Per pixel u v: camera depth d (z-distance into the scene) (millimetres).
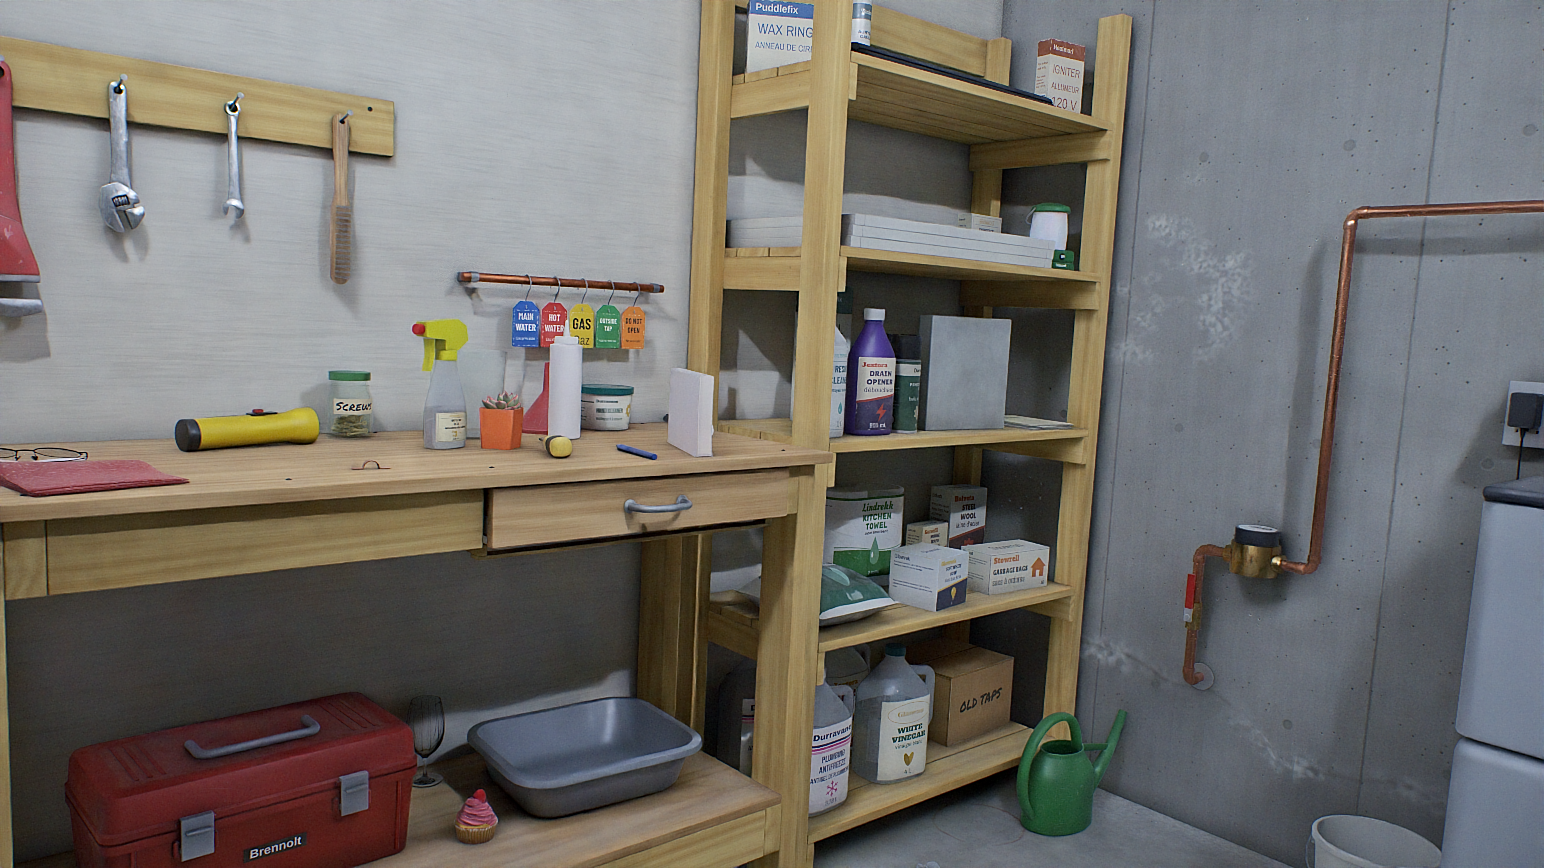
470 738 1892
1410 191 2088
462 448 1695
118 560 1209
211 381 1682
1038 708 2786
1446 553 2065
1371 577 2168
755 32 2169
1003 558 2491
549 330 1997
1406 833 2059
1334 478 2214
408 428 1896
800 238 2082
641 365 2196
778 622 1924
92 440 1588
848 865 2225
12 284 1504
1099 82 2498
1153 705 2540
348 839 1599
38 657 1576
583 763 2015
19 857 1590
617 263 2131
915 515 2799
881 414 2170
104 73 1528
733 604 2299
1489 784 1526
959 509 2713
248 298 1703
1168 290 2472
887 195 2596
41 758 1593
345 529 1369
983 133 2585
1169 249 2467
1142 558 2547
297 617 1810
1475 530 2027
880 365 2153
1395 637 2139
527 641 2100
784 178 2382
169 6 1586
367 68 1779
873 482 2682
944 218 2737
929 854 2288
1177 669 2491
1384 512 2145
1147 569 2539
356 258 1803
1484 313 2003
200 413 1677
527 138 1977
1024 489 2793
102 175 1557
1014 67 2767
